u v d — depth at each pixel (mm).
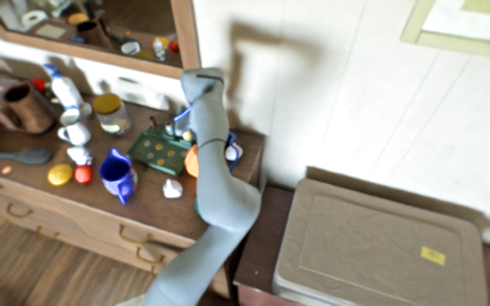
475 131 924
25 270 1753
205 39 977
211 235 631
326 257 1067
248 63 996
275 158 1339
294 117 1116
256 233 1332
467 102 862
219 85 732
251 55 969
